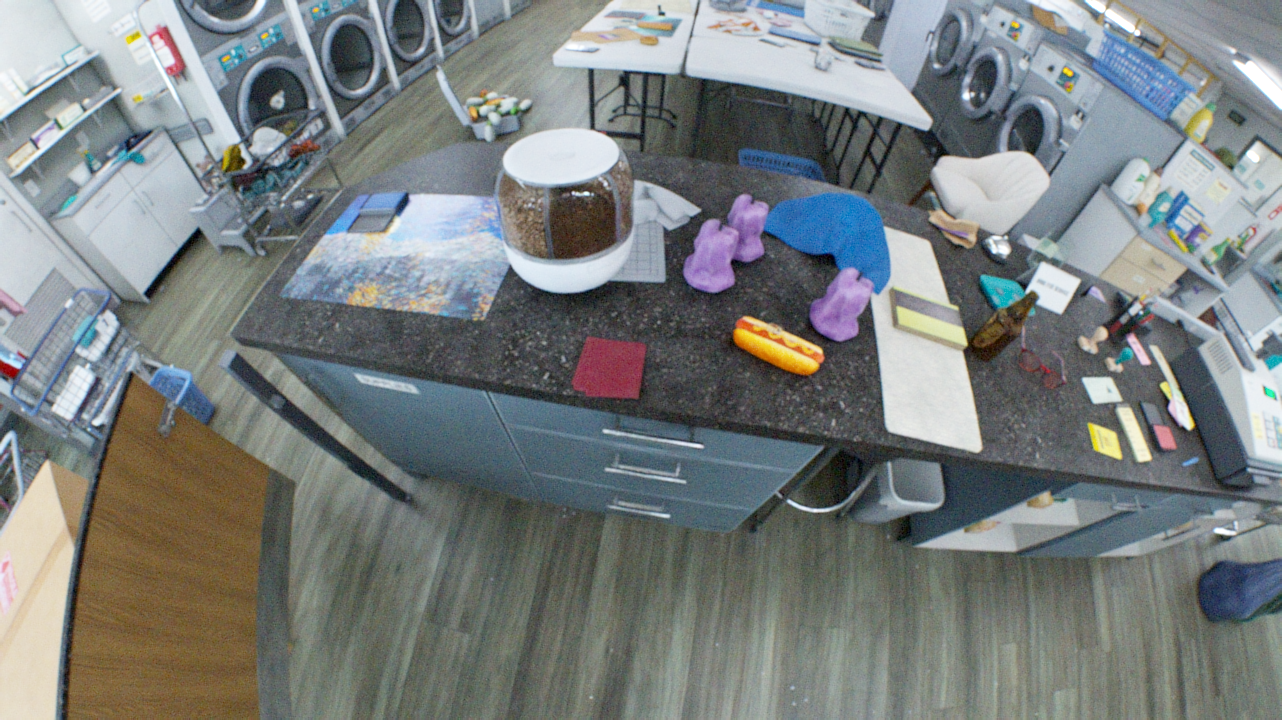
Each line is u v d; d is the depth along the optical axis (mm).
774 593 1319
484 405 810
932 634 1208
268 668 901
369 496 1456
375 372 780
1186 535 934
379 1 2710
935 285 803
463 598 1291
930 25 3127
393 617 1238
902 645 1199
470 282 767
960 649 1167
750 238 769
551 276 666
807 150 2856
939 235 912
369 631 1204
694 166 995
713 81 3537
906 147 3098
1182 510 698
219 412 1609
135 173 1645
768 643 1232
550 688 1155
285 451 1530
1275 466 429
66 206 1286
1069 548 1107
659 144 2772
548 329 712
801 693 1141
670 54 1696
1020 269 875
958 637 1191
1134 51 994
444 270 785
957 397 654
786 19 2384
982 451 603
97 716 341
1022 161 1652
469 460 1148
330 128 2799
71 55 1002
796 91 1607
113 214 1573
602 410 671
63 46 964
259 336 702
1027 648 1129
